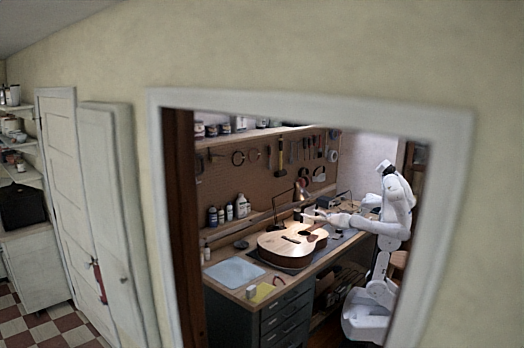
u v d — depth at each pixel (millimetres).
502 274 523
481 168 522
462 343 593
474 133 519
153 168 1201
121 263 1452
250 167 2477
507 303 521
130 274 1426
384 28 580
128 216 1336
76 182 1913
